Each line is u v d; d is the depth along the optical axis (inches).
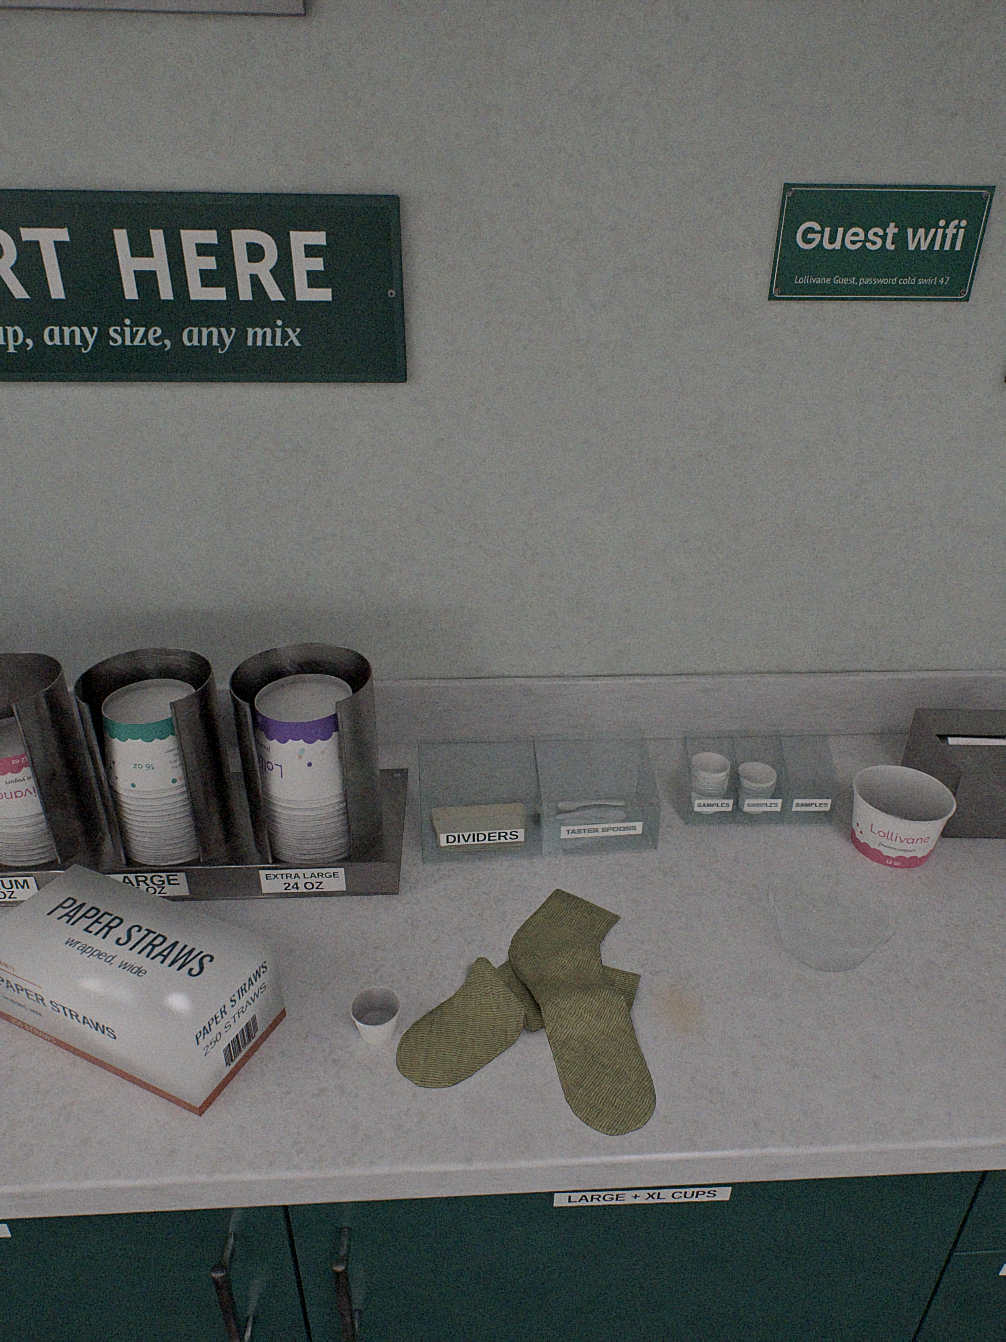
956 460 42.55
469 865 39.29
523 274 37.59
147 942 30.43
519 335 38.74
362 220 35.82
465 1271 31.95
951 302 39.12
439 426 40.39
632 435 41.09
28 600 43.21
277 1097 29.44
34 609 43.44
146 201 35.09
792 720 48.07
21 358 37.53
